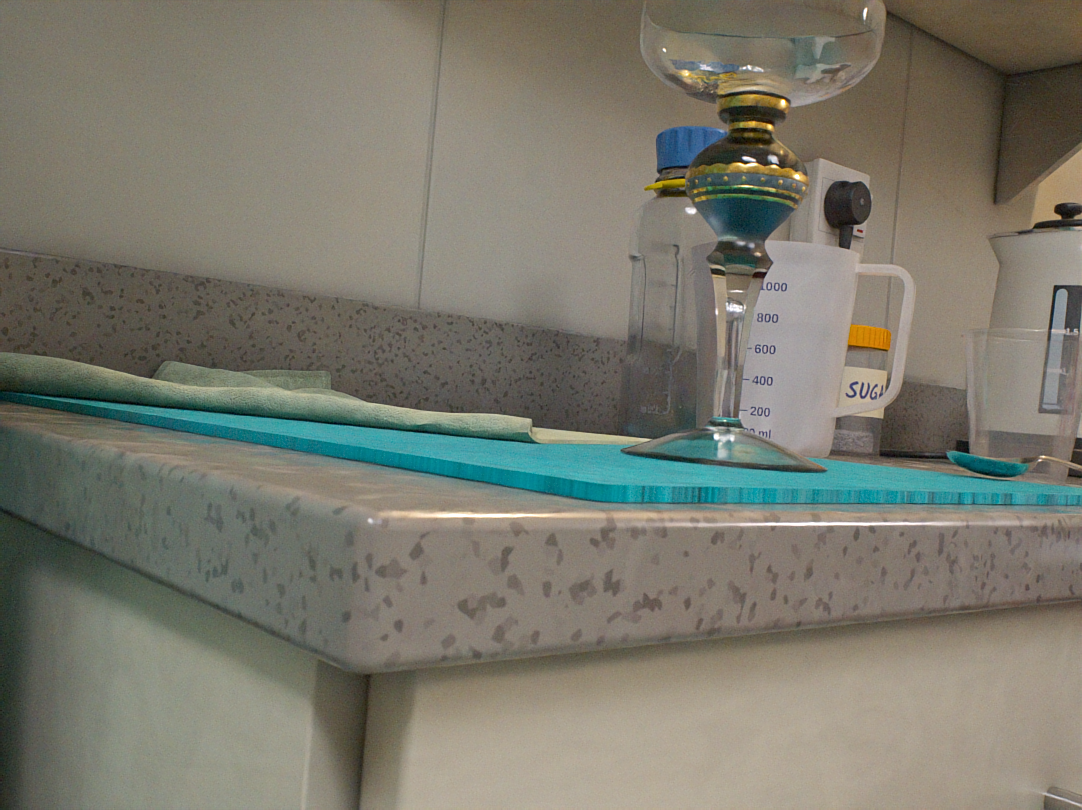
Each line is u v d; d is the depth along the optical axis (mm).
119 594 307
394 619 202
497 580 217
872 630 326
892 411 1182
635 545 241
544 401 869
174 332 675
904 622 337
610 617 238
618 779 261
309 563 211
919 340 1237
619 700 260
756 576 269
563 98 884
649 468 351
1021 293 993
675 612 251
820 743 312
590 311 916
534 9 860
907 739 342
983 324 1324
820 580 286
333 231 759
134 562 275
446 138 814
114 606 310
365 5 765
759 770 295
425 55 798
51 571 351
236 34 706
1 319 612
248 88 714
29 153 631
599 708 256
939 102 1234
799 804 308
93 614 321
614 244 929
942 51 1232
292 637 215
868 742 328
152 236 679
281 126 730
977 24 1169
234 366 701
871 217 1164
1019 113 1305
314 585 209
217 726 258
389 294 791
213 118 700
